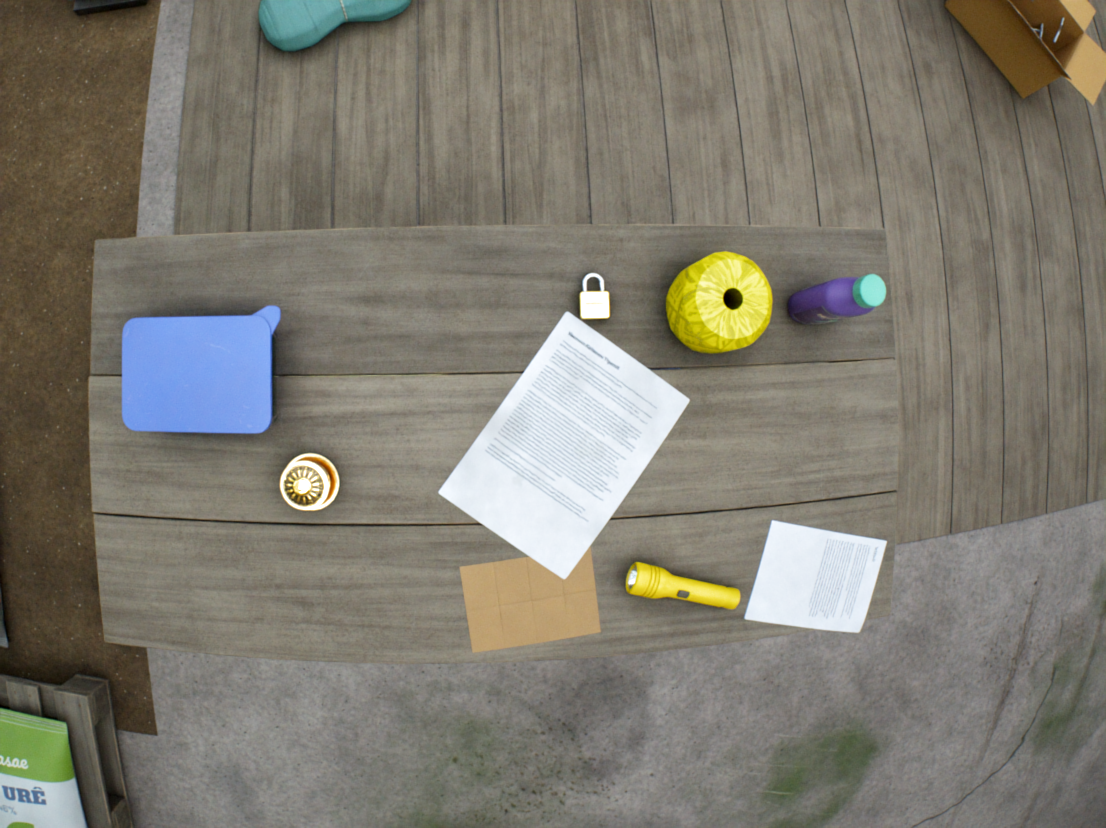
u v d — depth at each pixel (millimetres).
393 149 1794
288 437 1014
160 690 1654
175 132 1805
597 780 1631
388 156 1792
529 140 1797
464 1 1837
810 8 1844
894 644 1662
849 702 1646
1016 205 1788
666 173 1789
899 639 1663
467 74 1815
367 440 1014
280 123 1802
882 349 1028
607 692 1659
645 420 1016
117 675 1655
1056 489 1697
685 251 1043
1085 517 1690
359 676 1664
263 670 1663
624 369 1024
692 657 1667
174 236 1045
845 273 1040
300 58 1820
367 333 1030
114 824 1494
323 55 1821
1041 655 1644
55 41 1837
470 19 1832
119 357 1026
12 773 1372
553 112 1804
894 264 1767
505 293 1036
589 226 1046
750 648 1668
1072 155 1808
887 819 1597
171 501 1003
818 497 1004
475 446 1012
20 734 1434
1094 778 1578
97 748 1511
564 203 1780
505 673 1665
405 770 1636
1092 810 1561
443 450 1012
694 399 1019
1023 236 1778
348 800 1625
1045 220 1784
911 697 1643
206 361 941
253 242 1044
